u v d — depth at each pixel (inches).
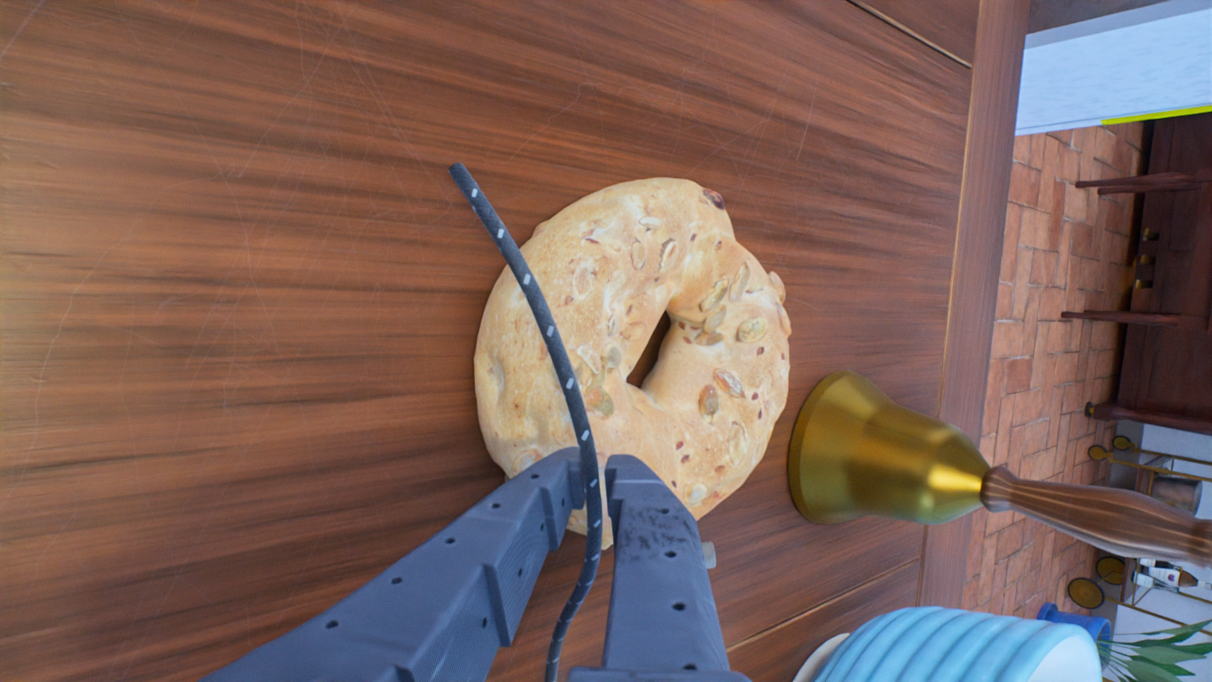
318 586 5.17
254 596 4.88
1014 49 11.91
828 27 8.40
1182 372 112.02
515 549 3.86
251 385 4.70
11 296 3.84
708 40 7.11
